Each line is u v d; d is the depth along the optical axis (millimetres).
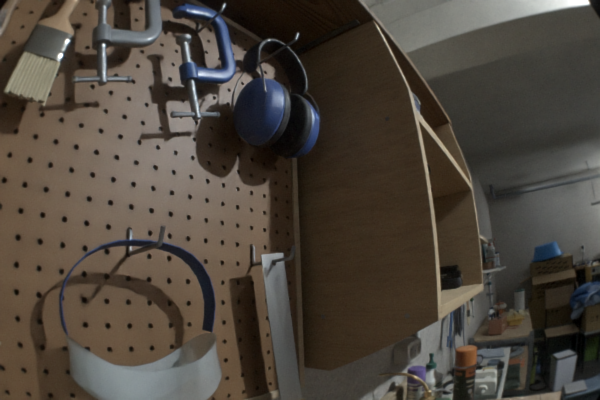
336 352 450
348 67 527
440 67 1161
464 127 2088
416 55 1102
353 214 476
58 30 207
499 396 789
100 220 272
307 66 595
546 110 1693
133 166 312
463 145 2403
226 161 420
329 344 461
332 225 497
